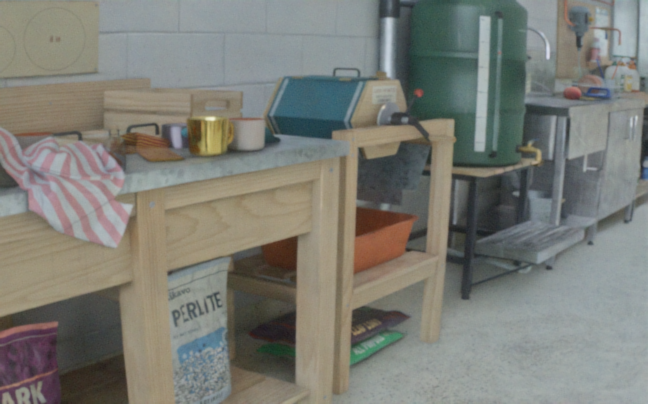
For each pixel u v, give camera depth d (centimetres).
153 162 160.2
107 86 220.9
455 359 266.9
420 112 330.8
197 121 164.0
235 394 208.3
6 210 124.9
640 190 507.3
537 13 460.1
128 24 225.0
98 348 238.9
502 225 399.9
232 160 166.7
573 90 416.7
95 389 207.2
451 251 377.6
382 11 321.7
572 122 360.0
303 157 185.7
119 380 214.1
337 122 235.8
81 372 218.1
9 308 133.7
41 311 219.2
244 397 206.6
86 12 210.6
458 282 356.6
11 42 193.5
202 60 252.2
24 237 131.6
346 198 221.3
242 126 173.7
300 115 242.7
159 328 161.1
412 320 306.1
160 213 155.9
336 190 202.3
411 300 330.5
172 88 224.2
